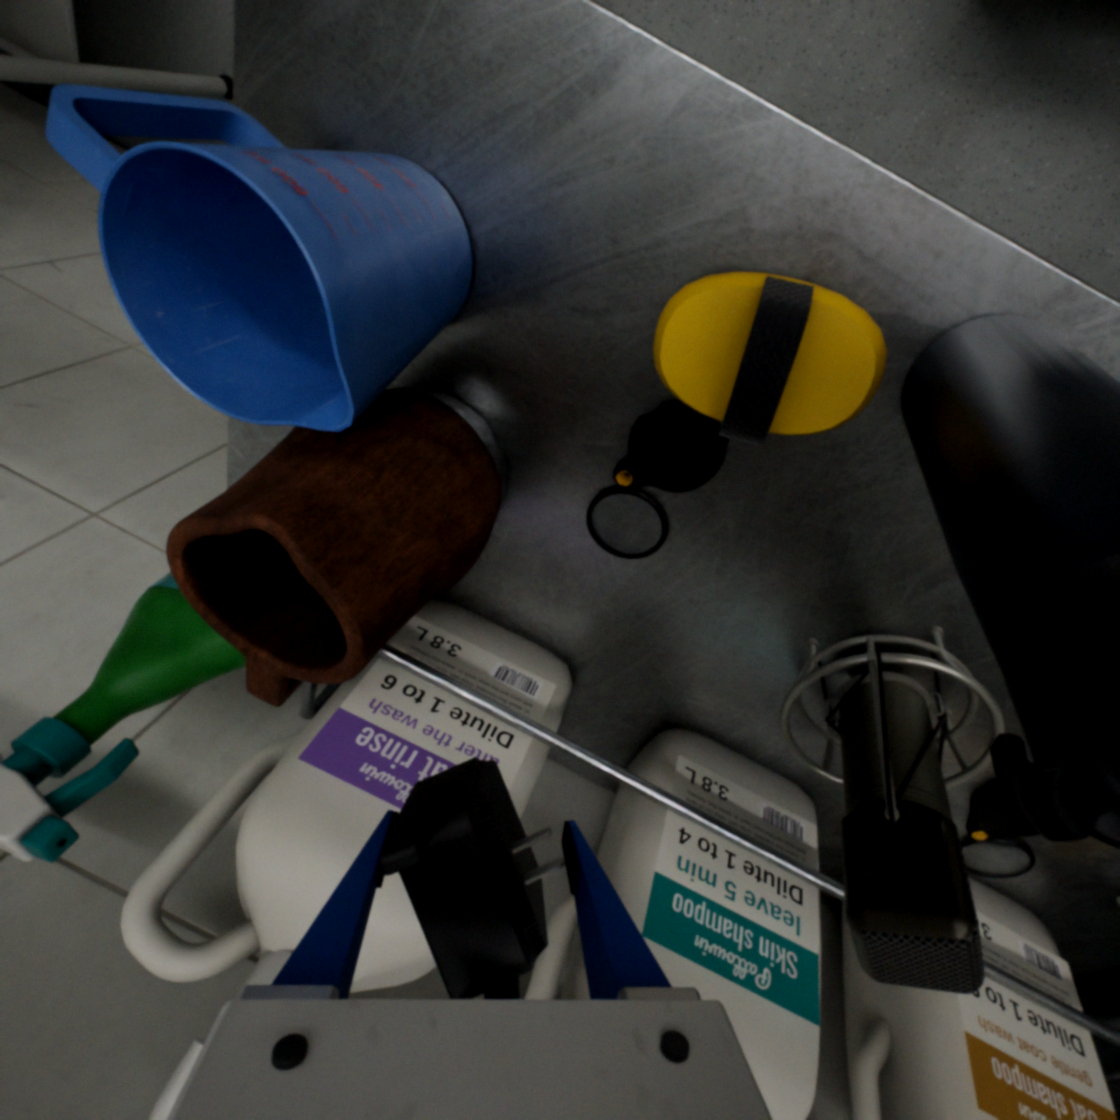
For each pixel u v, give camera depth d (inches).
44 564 21.11
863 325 11.04
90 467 24.64
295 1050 4.35
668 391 13.84
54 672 18.87
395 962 13.22
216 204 10.80
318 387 11.76
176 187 9.82
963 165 36.26
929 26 33.38
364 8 11.33
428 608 19.36
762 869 17.14
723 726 19.61
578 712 21.26
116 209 9.26
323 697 20.49
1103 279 37.44
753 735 19.45
